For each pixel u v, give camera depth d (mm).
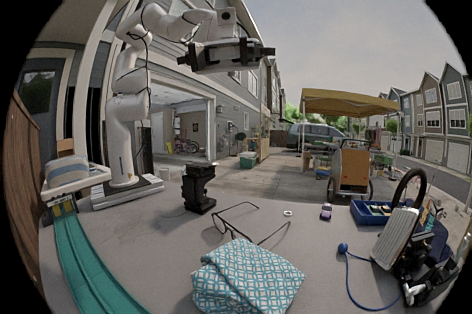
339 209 369
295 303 129
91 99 1236
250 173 3568
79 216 231
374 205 305
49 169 289
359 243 217
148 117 7013
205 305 114
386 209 272
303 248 239
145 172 1389
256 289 122
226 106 5580
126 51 315
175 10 2156
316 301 124
